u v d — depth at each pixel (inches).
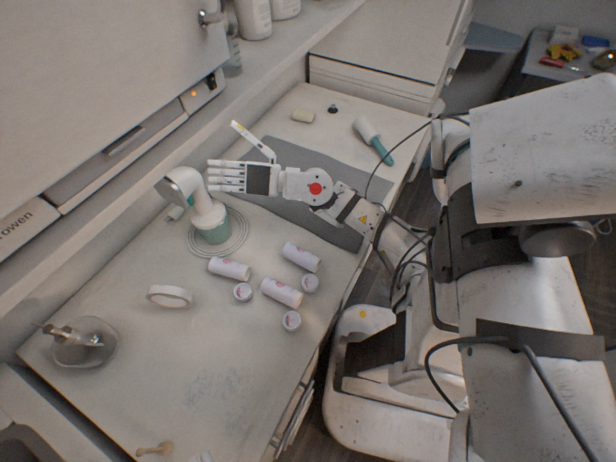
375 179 36.46
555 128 8.10
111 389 23.69
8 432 22.08
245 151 40.10
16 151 10.29
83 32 10.63
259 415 22.53
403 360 24.96
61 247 13.17
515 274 10.03
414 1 35.62
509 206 7.97
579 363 8.24
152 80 13.70
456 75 74.91
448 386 19.81
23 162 10.59
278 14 26.44
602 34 57.07
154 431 22.04
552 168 7.43
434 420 39.08
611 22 55.36
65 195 13.27
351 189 26.91
